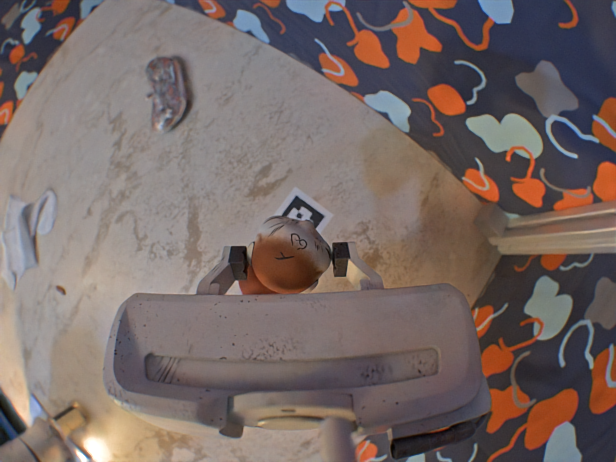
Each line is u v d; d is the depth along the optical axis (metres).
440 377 0.113
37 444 0.248
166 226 0.386
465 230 0.400
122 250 0.381
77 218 0.380
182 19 0.406
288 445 0.373
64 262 0.375
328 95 0.404
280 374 0.121
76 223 0.380
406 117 0.364
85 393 0.362
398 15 0.211
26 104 0.386
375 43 0.271
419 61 0.253
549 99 0.163
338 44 0.312
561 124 0.171
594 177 0.172
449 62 0.225
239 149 0.395
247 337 0.132
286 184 0.394
